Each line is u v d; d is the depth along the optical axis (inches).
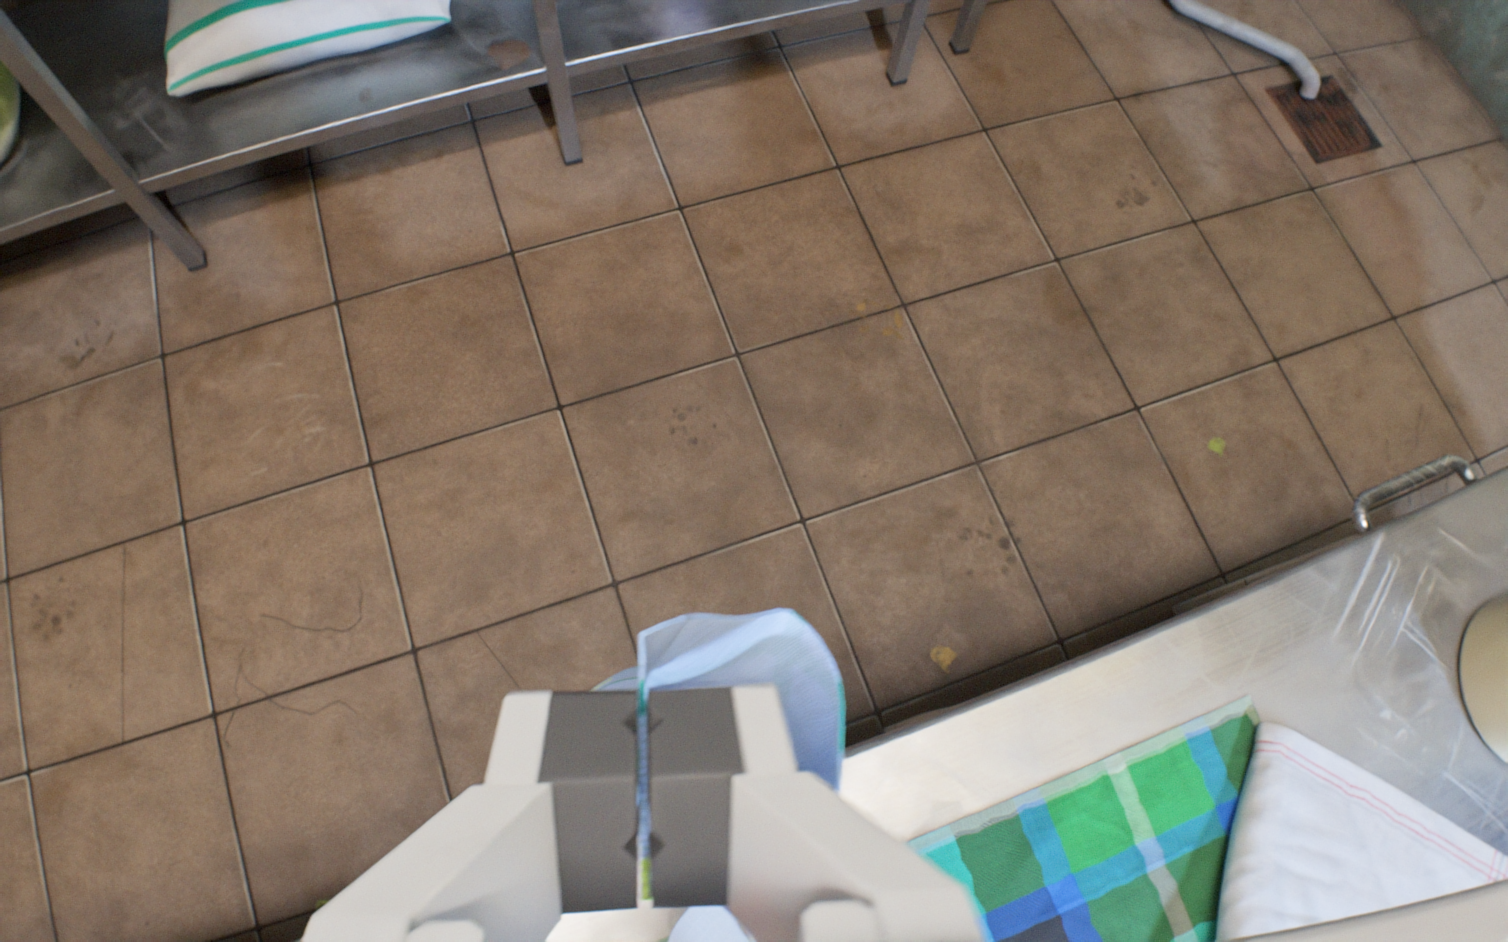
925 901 2.67
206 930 42.57
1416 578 17.29
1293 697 16.30
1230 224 61.81
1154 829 15.26
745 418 54.36
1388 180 64.59
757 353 55.97
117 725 45.82
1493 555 17.57
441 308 55.85
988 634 50.45
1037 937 14.54
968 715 15.89
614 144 61.02
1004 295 58.50
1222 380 57.27
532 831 3.12
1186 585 52.18
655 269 57.71
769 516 52.24
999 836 15.12
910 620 50.55
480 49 52.50
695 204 59.76
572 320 56.06
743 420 54.31
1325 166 64.53
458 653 48.48
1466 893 2.30
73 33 51.93
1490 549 17.61
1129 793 15.47
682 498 52.33
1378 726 16.17
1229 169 63.65
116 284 55.24
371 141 60.09
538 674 48.34
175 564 49.17
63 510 49.80
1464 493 18.06
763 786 3.22
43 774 44.55
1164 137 64.28
